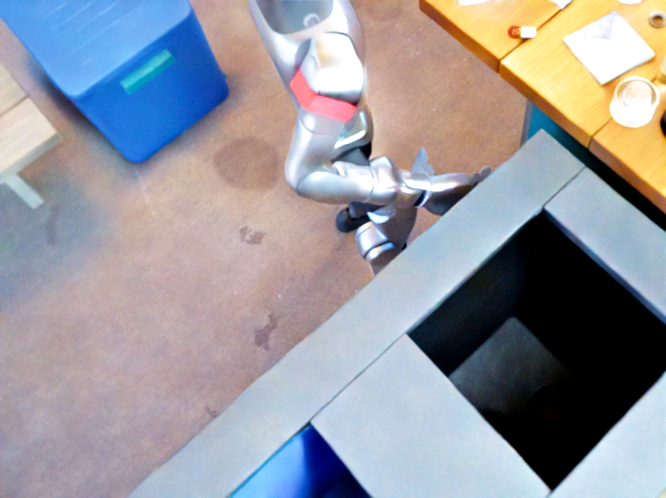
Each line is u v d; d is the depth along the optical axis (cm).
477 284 145.4
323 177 114.3
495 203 121.3
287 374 112.0
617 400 170.2
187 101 221.1
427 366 110.9
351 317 115.0
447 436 106.4
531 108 133.4
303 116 106.3
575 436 176.2
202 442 108.7
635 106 113.1
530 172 123.2
